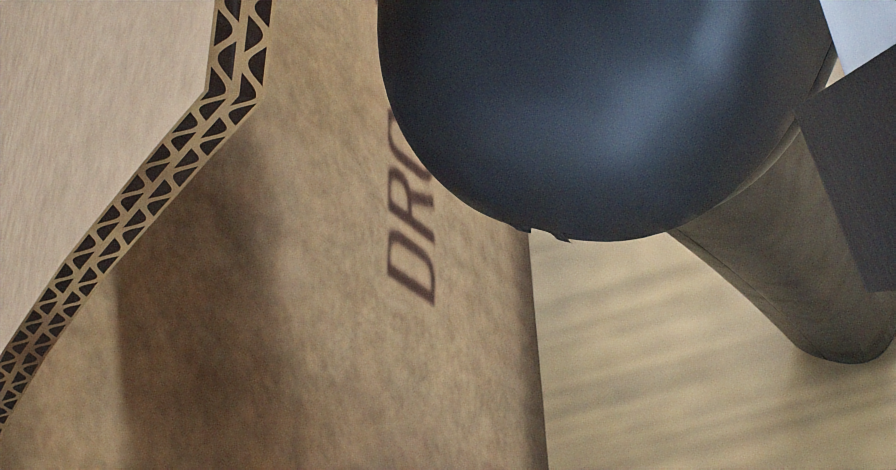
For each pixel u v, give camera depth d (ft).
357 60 1.037
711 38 0.631
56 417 0.685
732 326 1.180
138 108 0.350
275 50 0.937
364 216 0.995
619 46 0.640
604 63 0.644
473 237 1.152
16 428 0.658
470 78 0.682
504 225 1.231
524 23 0.662
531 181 0.684
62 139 0.415
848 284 0.978
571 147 0.662
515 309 1.213
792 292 0.950
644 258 1.236
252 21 0.317
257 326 0.864
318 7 1.007
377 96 1.049
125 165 0.351
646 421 1.185
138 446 0.735
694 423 1.167
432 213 1.091
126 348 0.748
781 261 0.896
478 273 1.148
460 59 0.683
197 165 0.343
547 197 0.685
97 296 0.738
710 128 0.645
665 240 1.233
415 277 1.046
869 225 0.166
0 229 0.493
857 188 0.165
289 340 0.892
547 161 0.672
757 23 0.636
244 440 0.822
